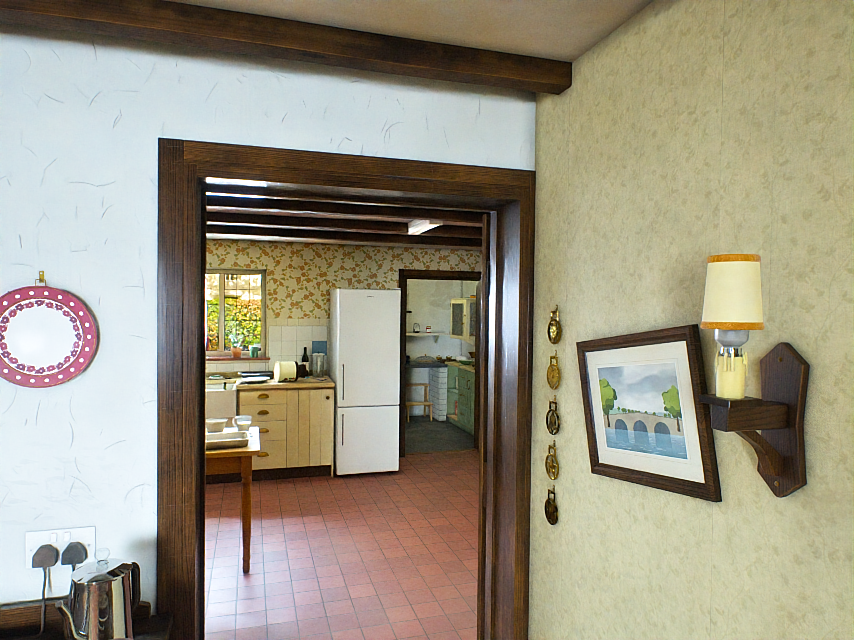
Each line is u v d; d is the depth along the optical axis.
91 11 1.212
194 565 1.484
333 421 5.560
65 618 1.133
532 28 1.358
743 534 1.000
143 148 1.434
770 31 0.953
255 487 5.233
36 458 1.384
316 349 6.066
